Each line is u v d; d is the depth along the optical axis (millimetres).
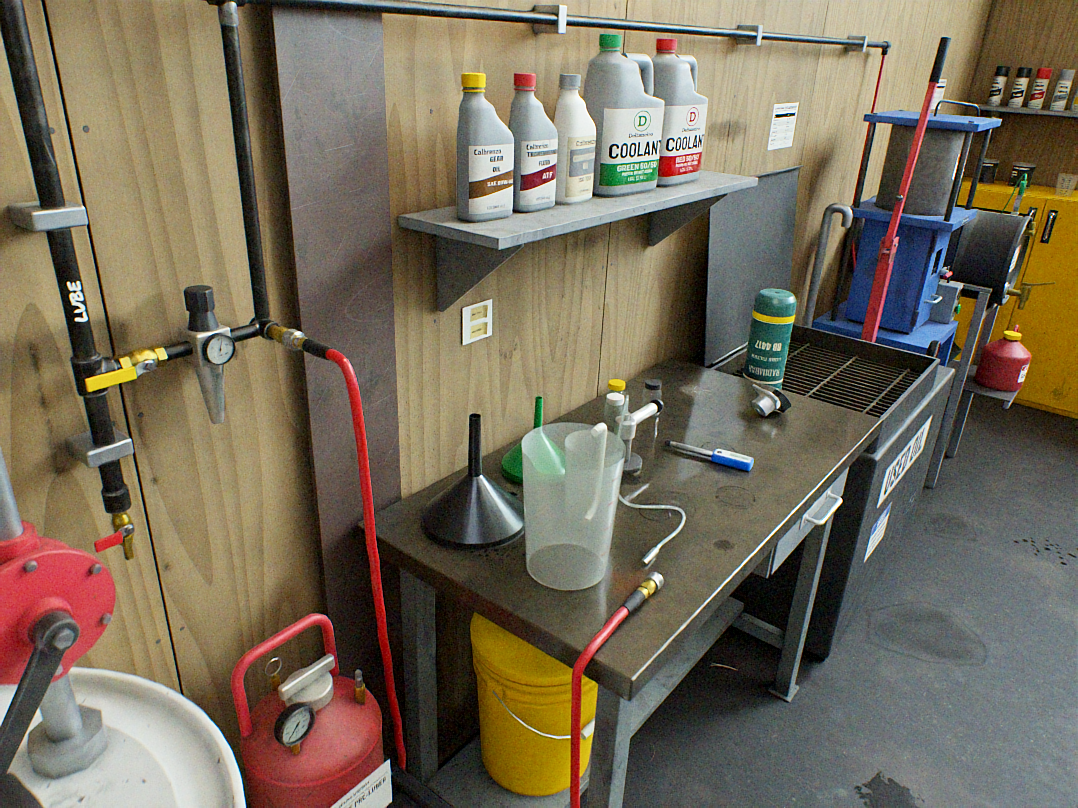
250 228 1123
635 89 1585
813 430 1942
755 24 2254
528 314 1800
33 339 993
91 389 983
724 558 1438
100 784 829
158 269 1093
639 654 1202
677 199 1701
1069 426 4193
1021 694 2400
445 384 1643
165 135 1048
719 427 1935
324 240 1262
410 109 1360
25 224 913
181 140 1067
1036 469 3734
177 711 917
